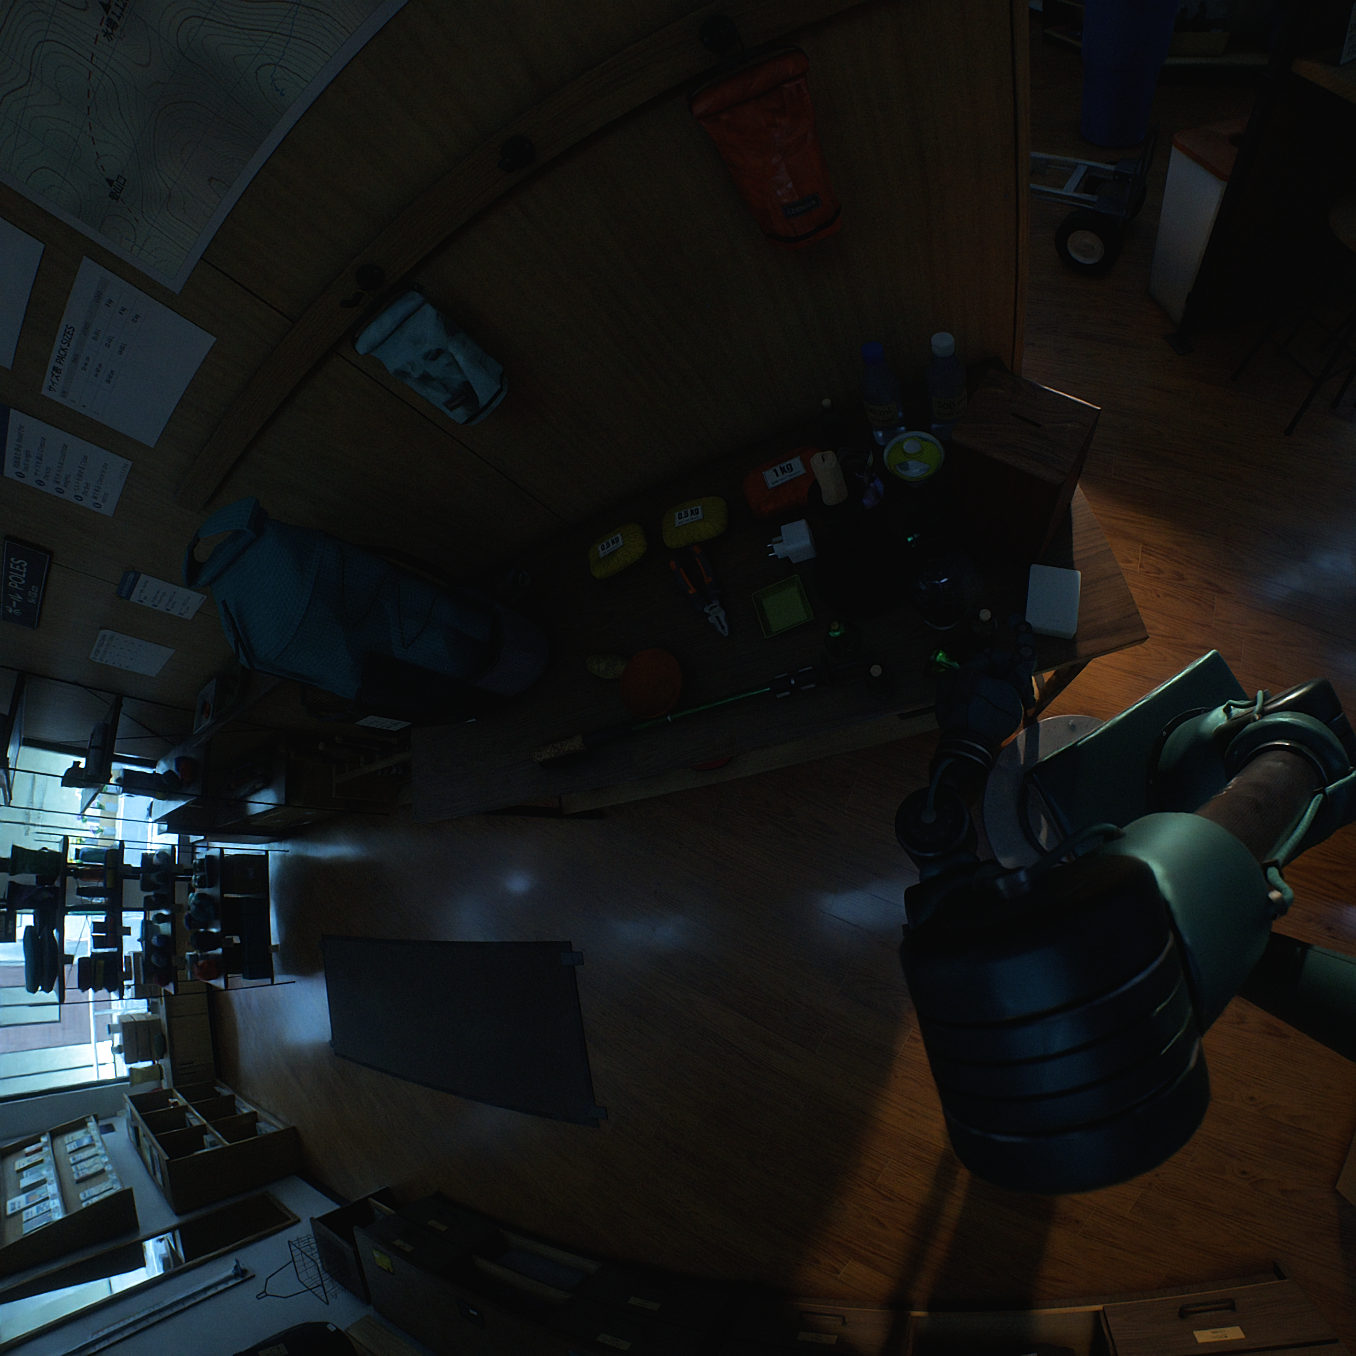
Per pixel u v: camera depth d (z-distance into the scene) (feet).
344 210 1.369
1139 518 3.949
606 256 1.858
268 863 8.721
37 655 3.276
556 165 1.436
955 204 1.665
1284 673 3.076
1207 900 0.473
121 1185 4.496
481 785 3.512
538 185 1.499
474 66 1.027
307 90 0.924
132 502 2.279
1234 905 0.470
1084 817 1.767
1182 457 3.798
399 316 1.675
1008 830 3.903
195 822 7.455
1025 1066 0.410
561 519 3.607
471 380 1.996
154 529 2.552
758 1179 4.105
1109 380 4.261
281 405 2.123
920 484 2.499
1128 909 0.416
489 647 3.197
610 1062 5.109
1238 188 2.171
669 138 1.398
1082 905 0.436
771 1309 3.264
